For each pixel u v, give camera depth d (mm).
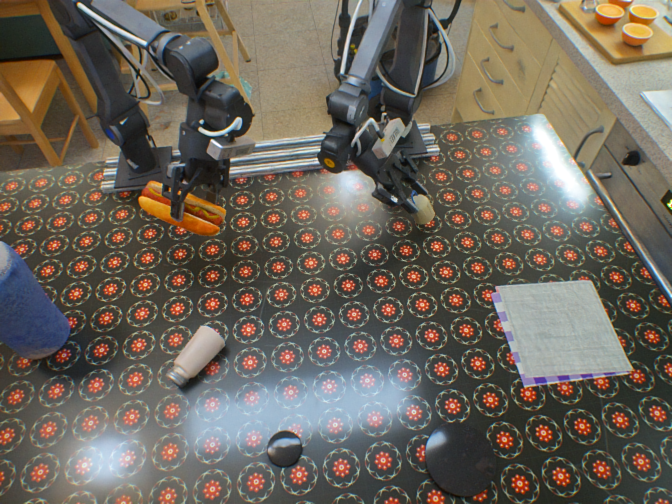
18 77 2000
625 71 1236
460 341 908
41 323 838
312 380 864
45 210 1114
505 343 905
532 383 855
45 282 994
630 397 841
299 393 850
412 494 751
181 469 775
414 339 911
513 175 1174
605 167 1309
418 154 1208
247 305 958
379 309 951
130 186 1126
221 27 3121
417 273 1002
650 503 741
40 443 800
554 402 837
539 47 1559
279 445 787
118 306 958
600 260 1019
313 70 2822
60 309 955
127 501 747
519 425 814
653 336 912
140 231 1074
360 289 979
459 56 2902
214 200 905
